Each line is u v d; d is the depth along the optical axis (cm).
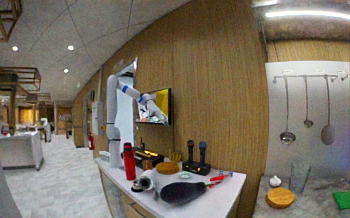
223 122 87.9
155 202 52.1
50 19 68.4
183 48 108.5
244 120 78.5
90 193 157.5
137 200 54.2
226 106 86.3
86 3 75.2
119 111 270.5
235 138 82.4
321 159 42.7
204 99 97.1
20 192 66.0
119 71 189.2
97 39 151.2
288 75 52.8
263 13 40.7
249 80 75.3
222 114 88.3
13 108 175.9
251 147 75.2
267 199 42.3
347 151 28.4
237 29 76.5
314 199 28.7
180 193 46.7
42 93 384.4
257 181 70.7
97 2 80.3
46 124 422.4
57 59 167.6
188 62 105.5
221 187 64.1
